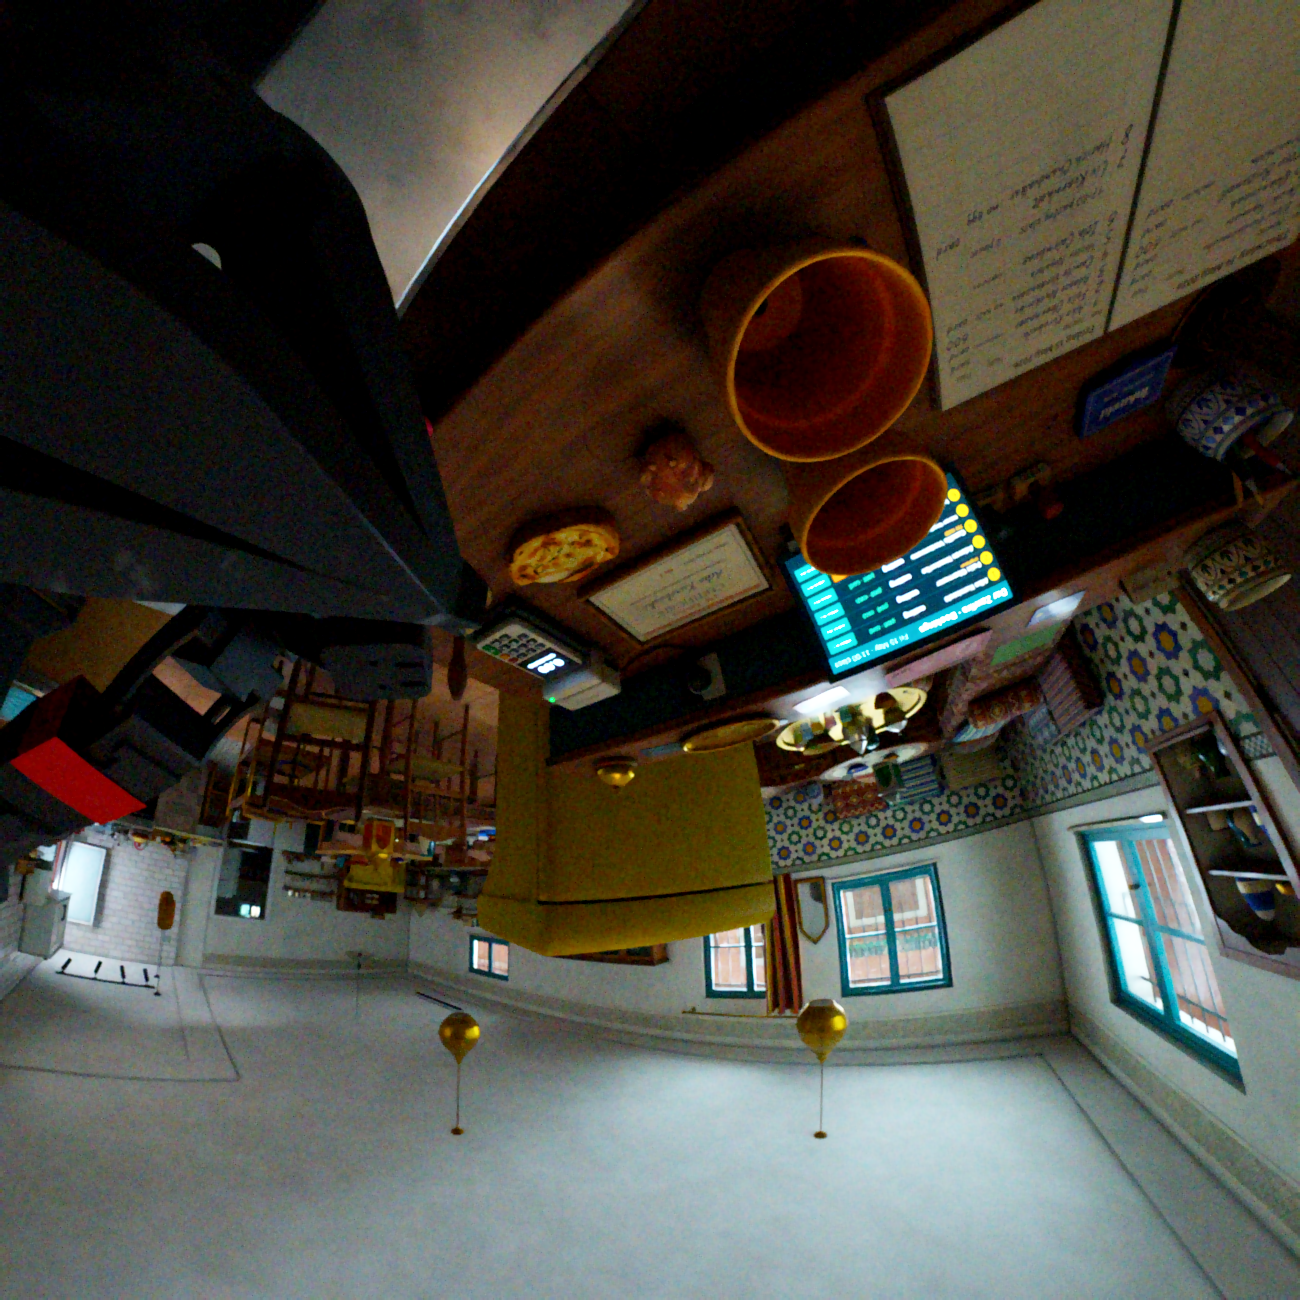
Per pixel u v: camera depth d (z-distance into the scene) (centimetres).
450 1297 70.6
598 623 63.4
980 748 216.8
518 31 8.7
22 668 55.3
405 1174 149.7
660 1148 168.0
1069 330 13.3
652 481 35.2
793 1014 277.9
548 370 30.4
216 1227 81.9
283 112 11.4
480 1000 544.4
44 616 29.1
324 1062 286.9
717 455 36.4
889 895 263.7
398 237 19.7
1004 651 117.1
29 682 56.0
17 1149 71.4
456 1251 95.4
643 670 76.1
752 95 20.0
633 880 100.1
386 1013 457.0
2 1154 64.5
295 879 649.2
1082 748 112.1
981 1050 143.6
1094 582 24.5
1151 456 16.8
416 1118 214.4
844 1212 78.8
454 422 35.1
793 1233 78.2
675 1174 140.2
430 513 6.1
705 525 44.0
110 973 350.6
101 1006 258.7
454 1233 106.7
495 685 82.5
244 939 551.5
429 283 73.1
